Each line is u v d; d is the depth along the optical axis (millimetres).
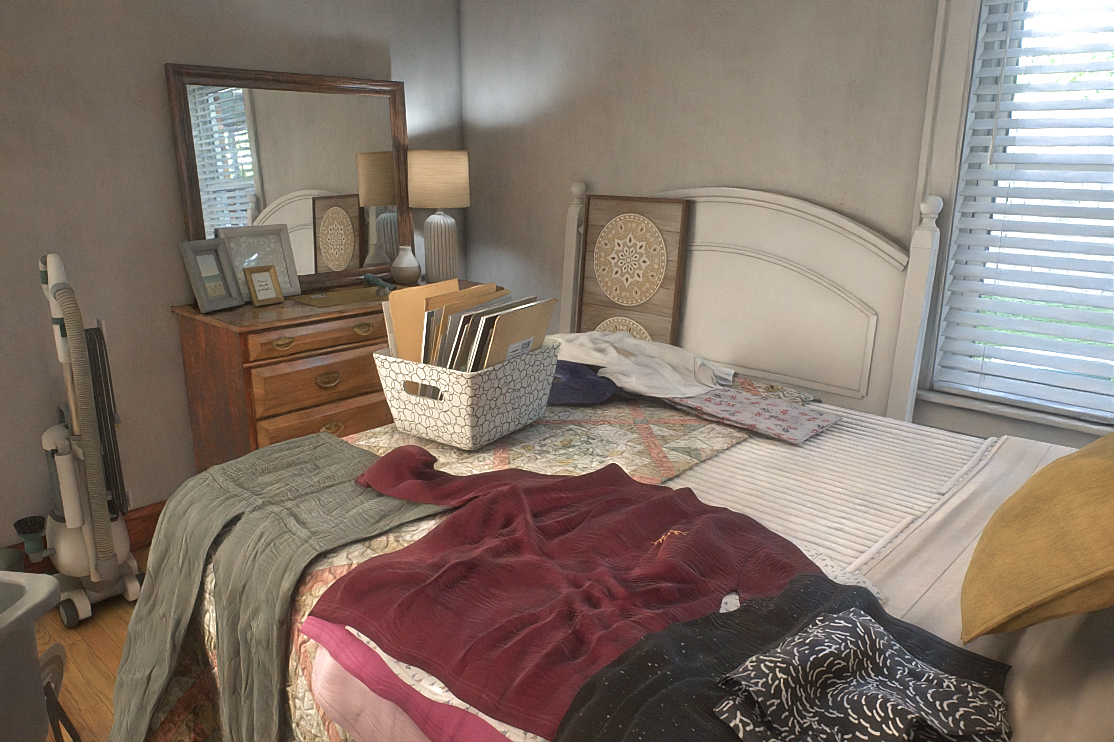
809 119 2488
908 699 857
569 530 1279
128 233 2642
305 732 1189
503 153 3431
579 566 1178
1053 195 2087
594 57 3007
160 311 2762
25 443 2532
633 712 829
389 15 3205
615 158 3029
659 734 801
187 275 2807
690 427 1838
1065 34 1994
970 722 826
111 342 2664
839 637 916
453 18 3433
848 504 1470
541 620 1020
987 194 2187
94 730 1947
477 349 1591
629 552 1230
